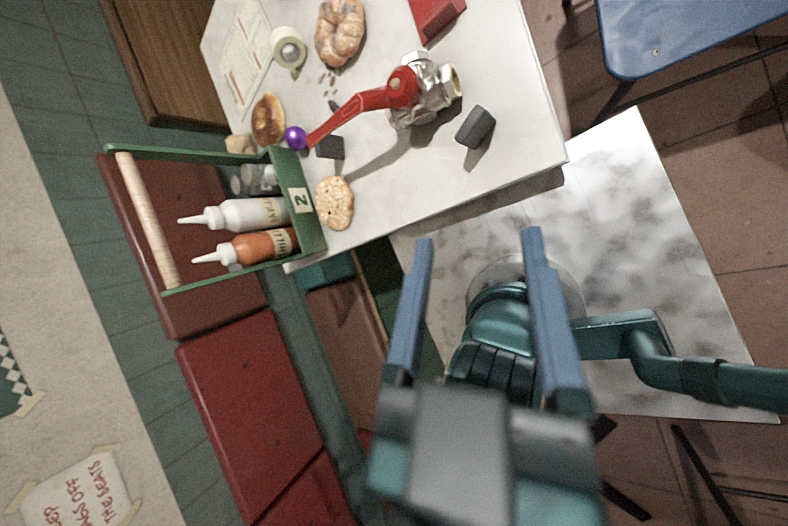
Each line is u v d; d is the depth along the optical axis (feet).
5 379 1.965
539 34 2.591
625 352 0.794
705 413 0.930
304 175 1.637
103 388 2.323
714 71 1.642
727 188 2.136
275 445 3.102
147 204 1.134
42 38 2.616
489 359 0.636
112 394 2.354
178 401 2.681
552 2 2.478
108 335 2.429
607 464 3.224
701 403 0.930
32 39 2.560
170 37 3.296
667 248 0.882
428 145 1.107
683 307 0.895
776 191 2.000
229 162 1.494
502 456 0.232
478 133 0.888
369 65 1.178
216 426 2.729
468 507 0.219
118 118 2.918
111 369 2.388
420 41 1.020
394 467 0.313
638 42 1.293
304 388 3.749
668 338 0.729
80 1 2.934
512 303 0.867
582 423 0.276
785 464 2.330
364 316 3.016
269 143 1.656
